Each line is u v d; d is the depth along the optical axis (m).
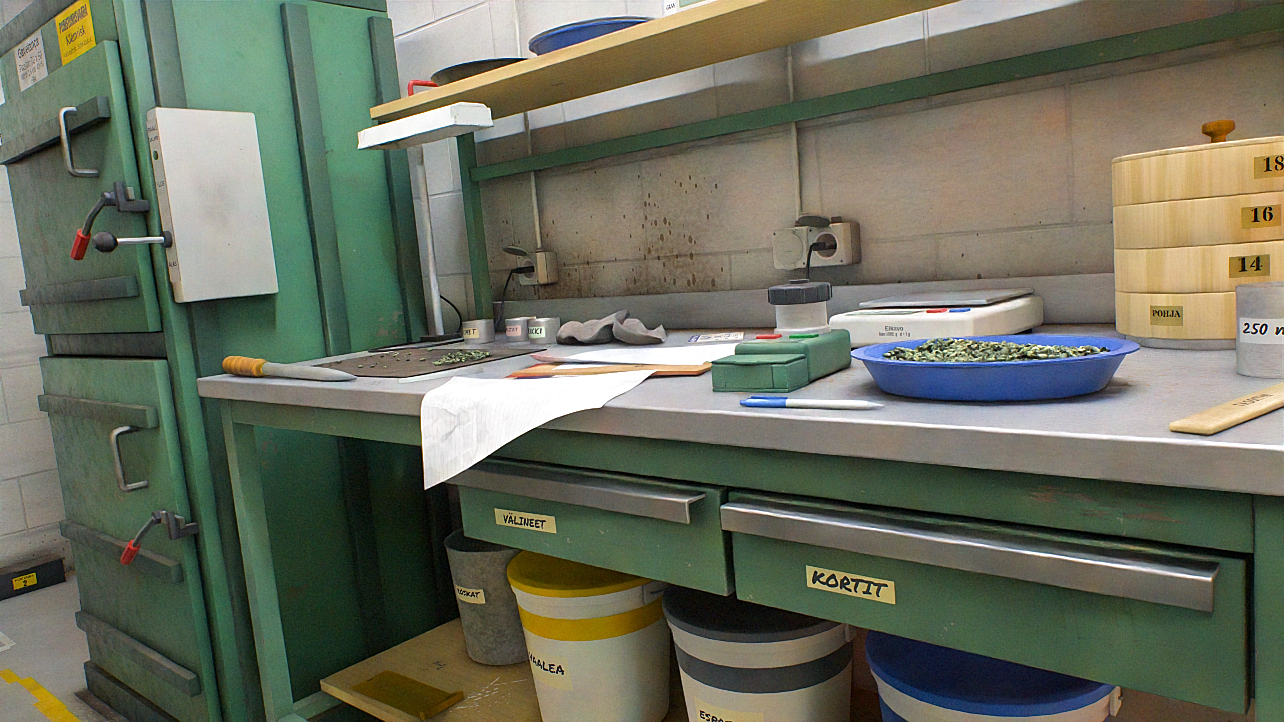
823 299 1.029
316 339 1.956
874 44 1.433
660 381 1.090
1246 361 0.801
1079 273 1.284
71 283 1.927
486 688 1.707
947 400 0.813
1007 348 0.815
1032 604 0.722
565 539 1.084
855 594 0.828
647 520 0.989
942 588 0.771
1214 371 0.837
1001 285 1.333
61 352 2.190
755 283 1.649
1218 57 1.139
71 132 1.815
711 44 1.443
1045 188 1.297
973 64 1.337
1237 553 0.634
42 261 2.095
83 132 1.808
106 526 2.077
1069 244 1.287
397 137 1.627
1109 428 0.657
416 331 2.121
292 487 1.918
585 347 1.571
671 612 1.285
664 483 0.965
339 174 1.994
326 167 1.943
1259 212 0.913
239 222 1.757
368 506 2.029
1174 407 0.706
